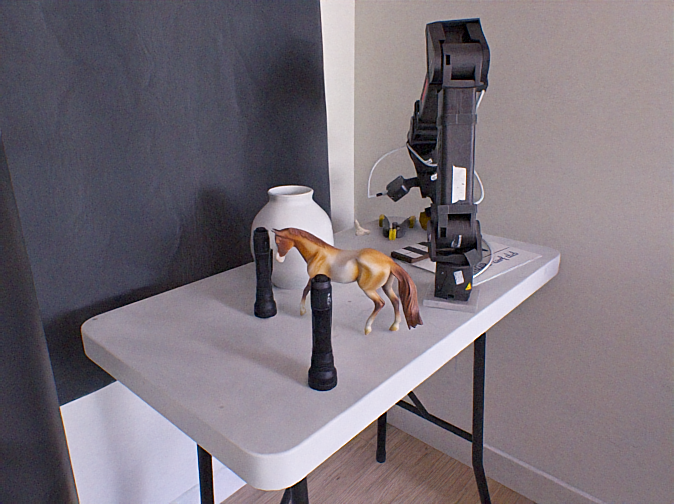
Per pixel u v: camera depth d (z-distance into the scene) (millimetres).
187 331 752
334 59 1343
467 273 804
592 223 1089
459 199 799
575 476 1263
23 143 756
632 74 976
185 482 1260
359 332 744
